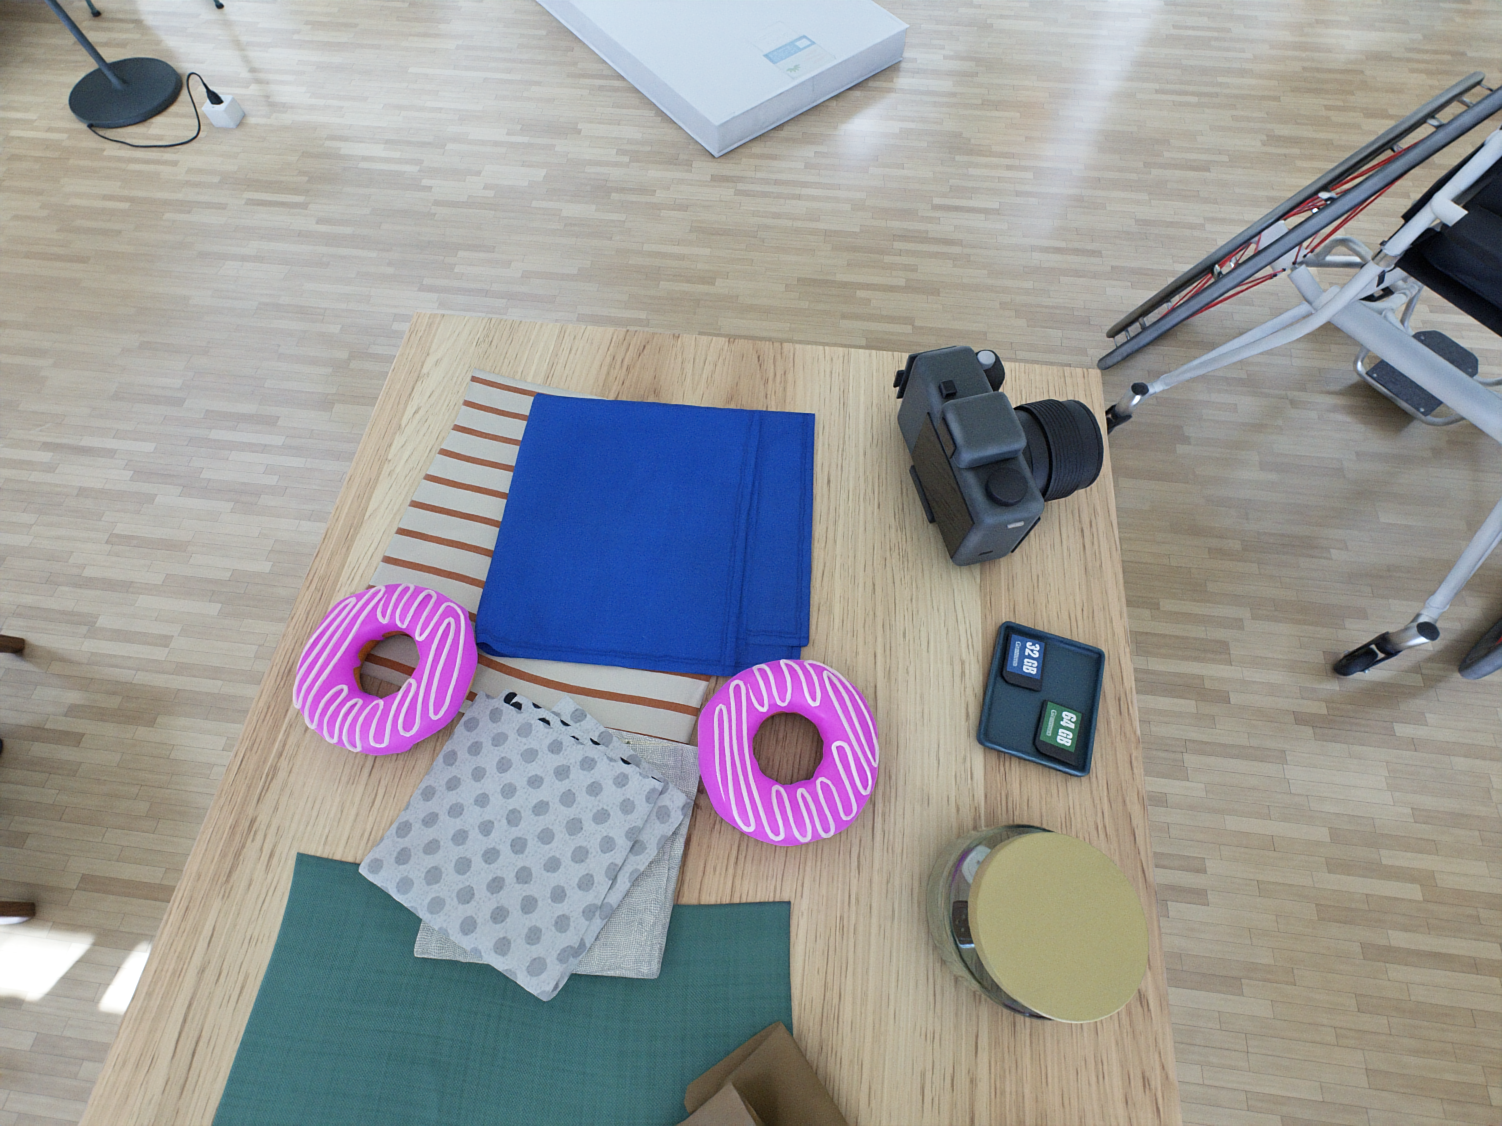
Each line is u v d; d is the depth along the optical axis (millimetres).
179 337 1490
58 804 1099
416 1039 345
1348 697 1150
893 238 1590
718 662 419
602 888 363
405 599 402
